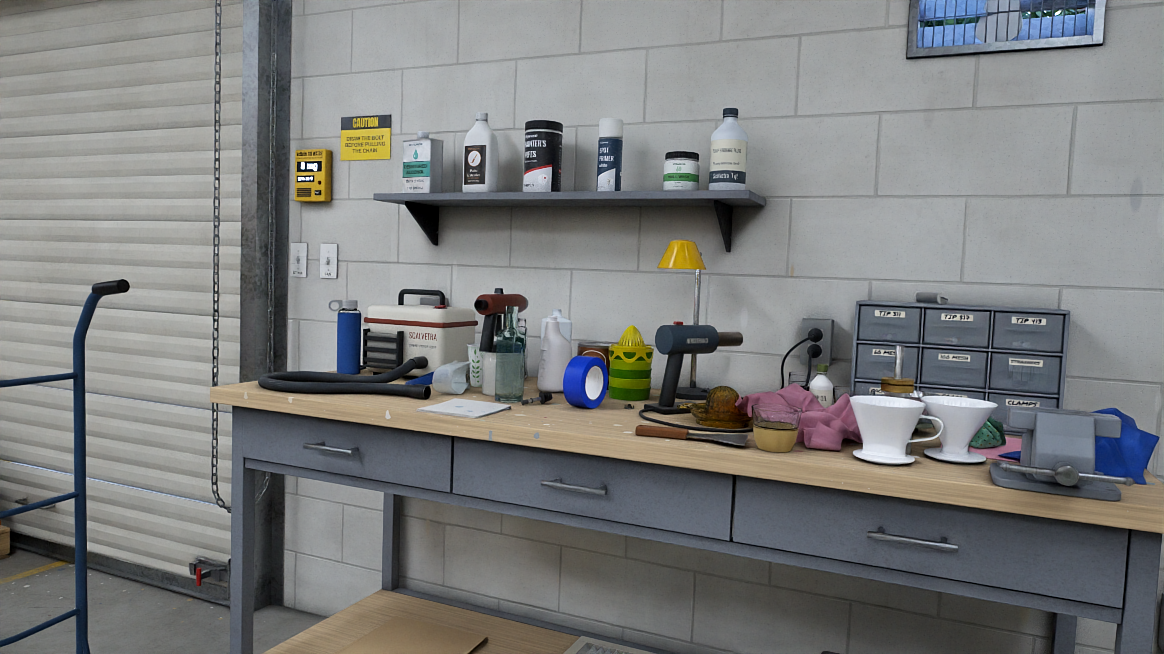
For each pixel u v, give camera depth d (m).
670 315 2.172
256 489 2.724
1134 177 1.728
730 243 2.090
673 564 2.201
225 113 2.768
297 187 2.643
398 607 2.404
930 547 1.272
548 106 2.293
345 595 2.684
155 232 2.911
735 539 1.444
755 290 2.074
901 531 1.328
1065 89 1.773
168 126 2.890
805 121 2.004
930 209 1.896
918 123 1.898
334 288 2.644
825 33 1.975
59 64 3.115
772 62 2.030
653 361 2.198
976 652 1.898
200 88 2.811
